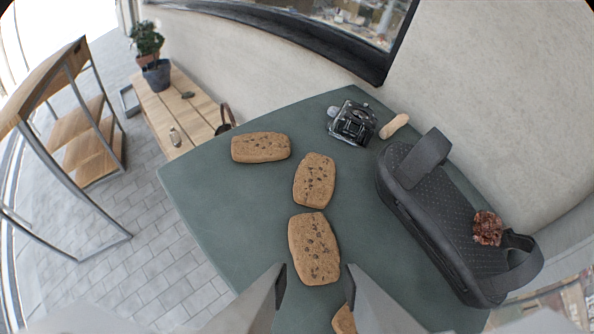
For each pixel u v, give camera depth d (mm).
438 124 325
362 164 289
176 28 840
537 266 108
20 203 832
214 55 742
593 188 102
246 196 237
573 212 149
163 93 936
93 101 901
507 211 286
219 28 599
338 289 204
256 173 254
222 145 267
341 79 427
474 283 175
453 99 274
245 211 228
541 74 120
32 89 226
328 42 437
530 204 237
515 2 76
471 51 196
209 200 228
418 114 346
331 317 190
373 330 63
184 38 843
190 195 226
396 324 58
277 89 607
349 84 421
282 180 255
